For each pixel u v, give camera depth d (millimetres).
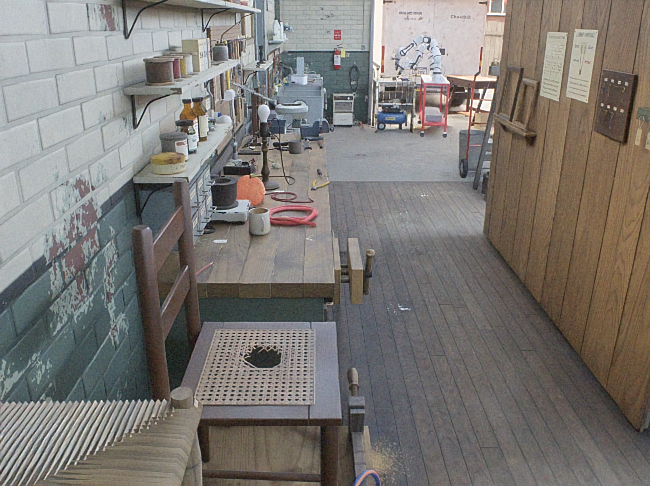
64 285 1252
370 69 9652
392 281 3968
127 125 1667
